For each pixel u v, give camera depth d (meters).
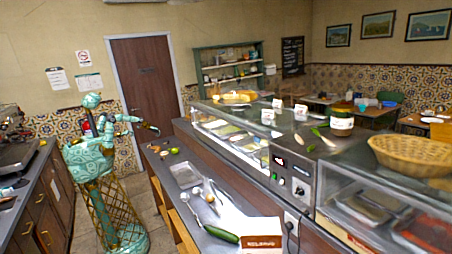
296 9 4.274
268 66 4.145
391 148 0.712
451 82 2.973
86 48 2.857
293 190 0.921
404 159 0.580
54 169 2.474
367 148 0.914
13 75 2.586
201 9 3.423
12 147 2.246
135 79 3.252
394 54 3.457
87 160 1.639
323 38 4.431
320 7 4.309
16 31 2.501
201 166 1.755
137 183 3.325
